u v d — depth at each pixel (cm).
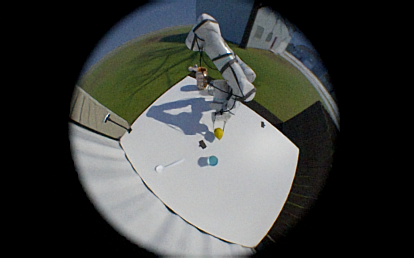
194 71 256.2
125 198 25.0
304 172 58.7
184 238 23.2
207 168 57.3
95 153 26.6
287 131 143.7
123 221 12.7
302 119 107.2
